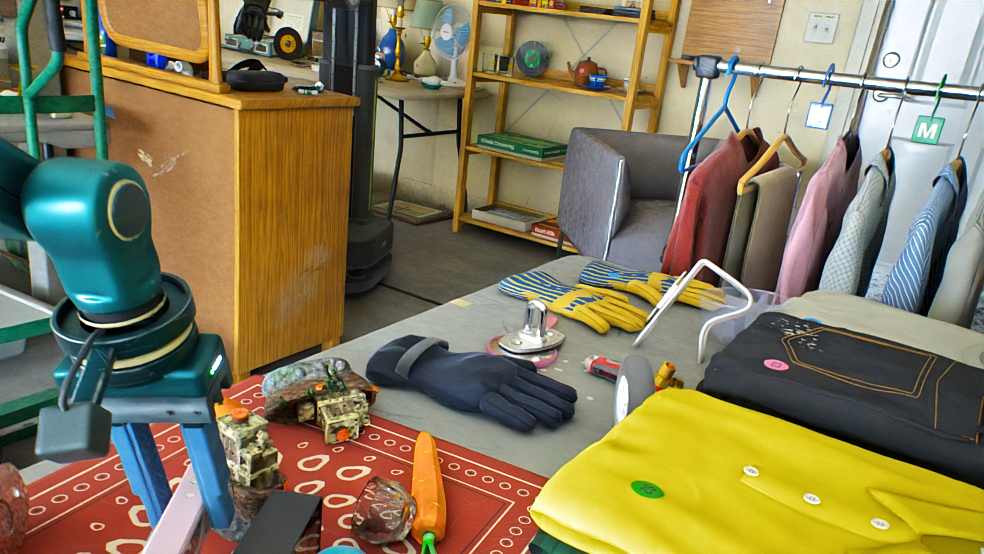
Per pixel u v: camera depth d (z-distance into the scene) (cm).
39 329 197.1
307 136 232.9
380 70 394.2
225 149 217.0
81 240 40.5
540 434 83.8
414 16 429.7
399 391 89.4
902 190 354.7
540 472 76.9
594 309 115.9
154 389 46.4
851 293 141.3
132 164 240.2
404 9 435.5
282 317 243.9
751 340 87.1
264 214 227.1
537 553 57.3
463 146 415.6
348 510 68.1
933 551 52.7
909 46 342.4
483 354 92.6
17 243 303.7
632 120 366.0
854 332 90.8
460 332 107.4
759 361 81.3
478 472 75.7
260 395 85.2
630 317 114.7
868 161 359.0
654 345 110.9
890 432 71.4
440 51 417.9
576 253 418.2
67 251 41.4
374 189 504.0
